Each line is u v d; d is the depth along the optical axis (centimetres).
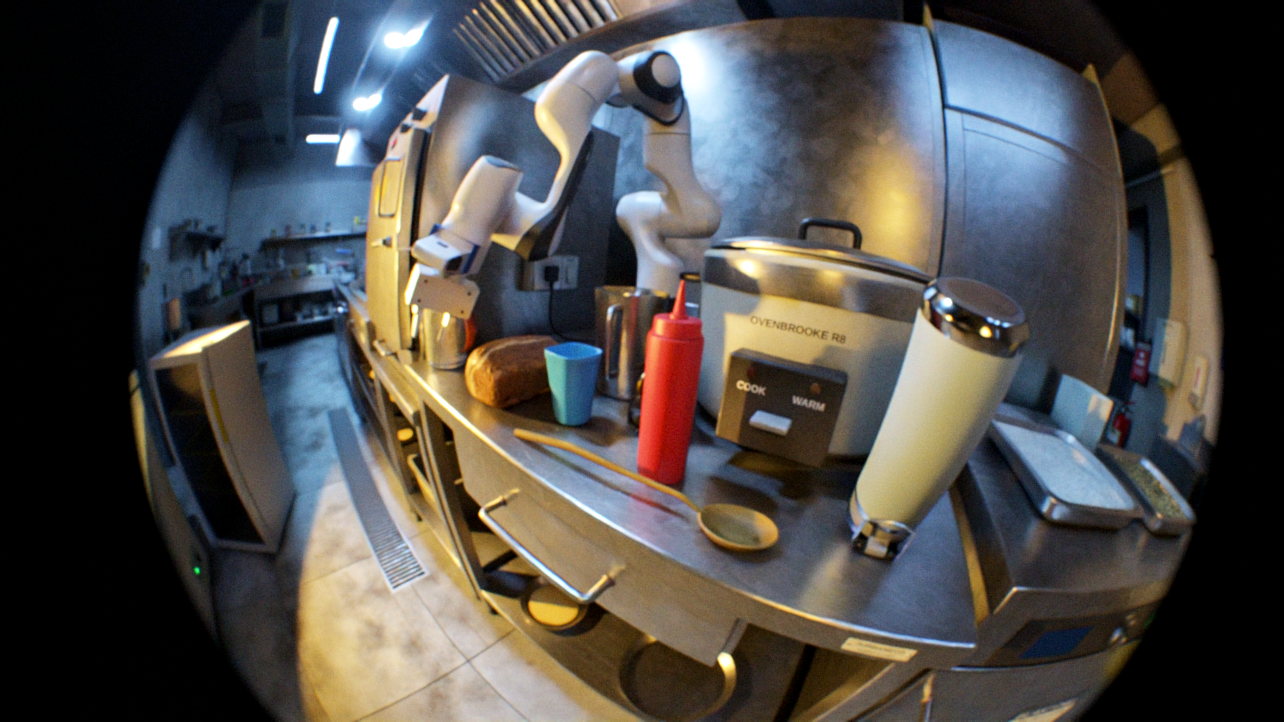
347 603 51.0
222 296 99.5
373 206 66.4
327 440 123.6
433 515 92.4
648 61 45.5
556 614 69.6
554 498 30.4
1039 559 14.3
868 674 18.9
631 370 51.8
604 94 49.0
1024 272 55.2
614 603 32.6
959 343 14.1
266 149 134.5
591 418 46.0
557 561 36.9
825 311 32.9
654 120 59.9
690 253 100.2
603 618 72.0
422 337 58.0
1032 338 56.4
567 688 57.2
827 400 31.4
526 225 48.9
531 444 37.2
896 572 21.4
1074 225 41.4
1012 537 18.5
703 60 83.9
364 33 86.2
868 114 65.4
